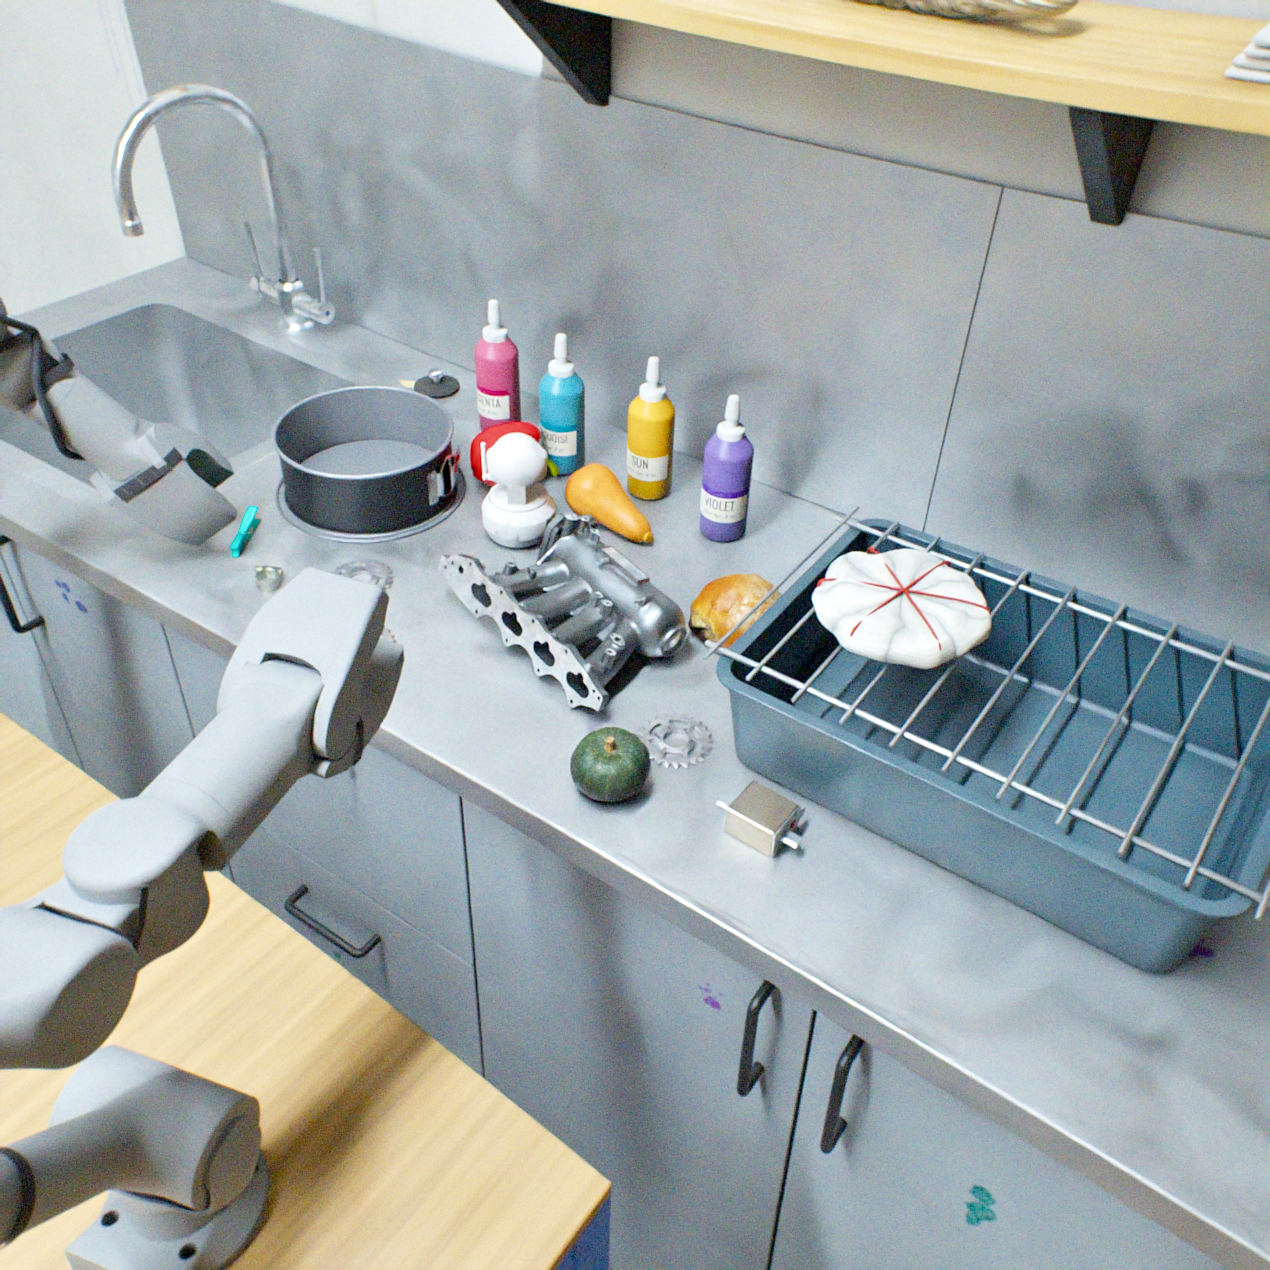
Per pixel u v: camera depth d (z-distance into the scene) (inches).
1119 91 34.66
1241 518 46.49
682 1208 53.36
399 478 53.50
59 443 48.05
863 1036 37.18
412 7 57.55
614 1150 54.62
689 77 50.83
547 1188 34.16
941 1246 42.65
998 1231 40.21
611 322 59.49
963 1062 35.35
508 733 45.18
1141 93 34.38
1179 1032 36.42
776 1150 46.14
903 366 51.29
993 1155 38.35
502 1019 54.87
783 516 56.85
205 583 51.86
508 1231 33.30
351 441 60.35
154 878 26.27
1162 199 42.83
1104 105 35.02
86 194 80.82
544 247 59.64
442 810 48.42
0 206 87.66
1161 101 34.21
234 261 74.88
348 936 60.58
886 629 40.88
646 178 54.17
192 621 50.05
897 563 43.68
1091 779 43.89
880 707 46.52
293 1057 37.05
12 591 62.75
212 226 74.39
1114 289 44.90
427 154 61.16
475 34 56.16
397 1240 33.11
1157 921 36.11
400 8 57.99
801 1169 45.73
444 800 47.91
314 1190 34.09
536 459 52.03
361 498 53.51
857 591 42.40
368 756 49.79
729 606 48.30
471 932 52.51
